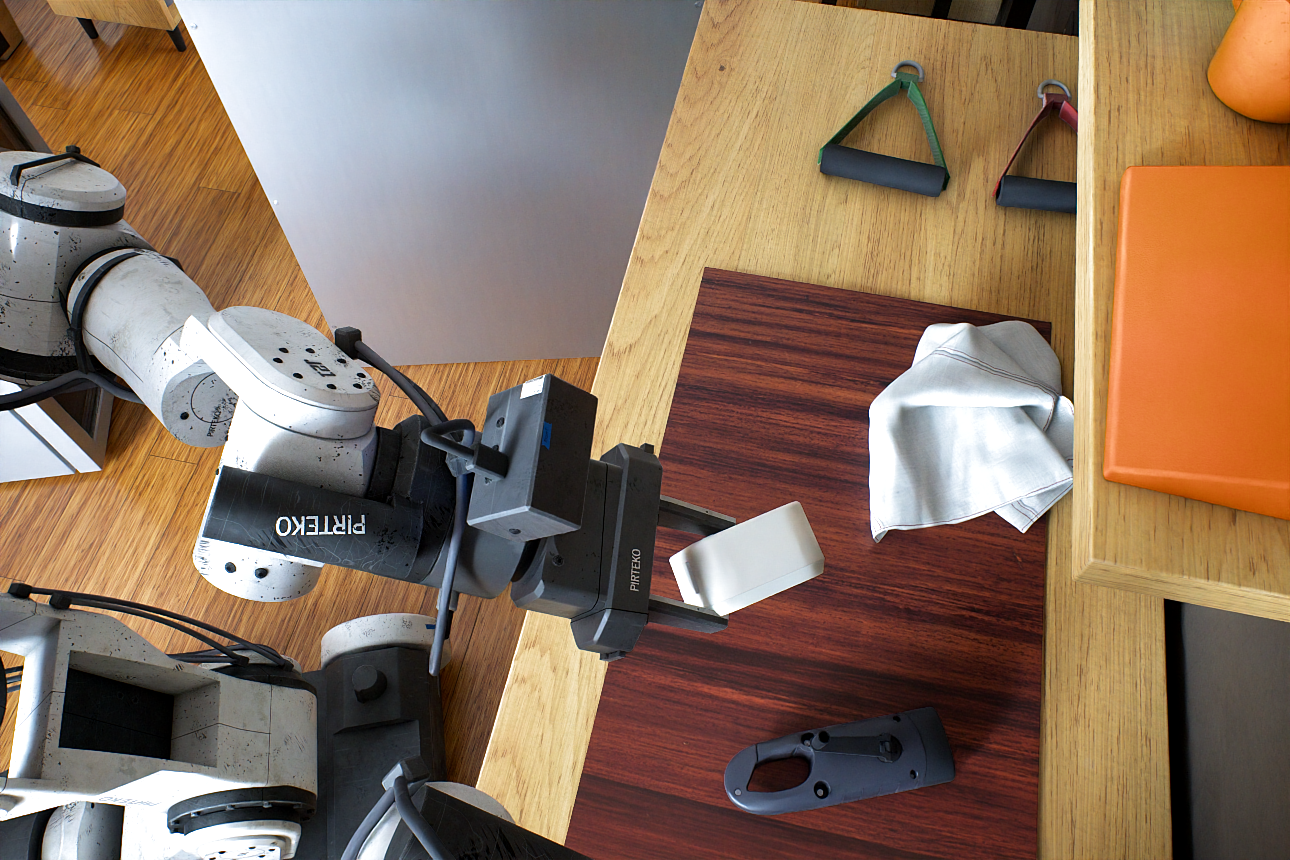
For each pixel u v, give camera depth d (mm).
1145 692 797
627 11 1340
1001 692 797
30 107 2411
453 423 455
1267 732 674
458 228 1686
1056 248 1020
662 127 1515
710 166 1084
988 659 810
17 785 802
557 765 777
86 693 920
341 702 1481
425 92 1441
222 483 461
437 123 1491
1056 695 797
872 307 985
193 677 981
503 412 481
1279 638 680
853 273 1009
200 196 2260
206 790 983
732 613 833
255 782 995
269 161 1541
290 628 1756
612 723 790
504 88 1441
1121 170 588
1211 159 591
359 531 481
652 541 580
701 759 775
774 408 930
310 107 1456
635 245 1032
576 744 785
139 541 1843
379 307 1858
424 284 1807
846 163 1049
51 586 1802
